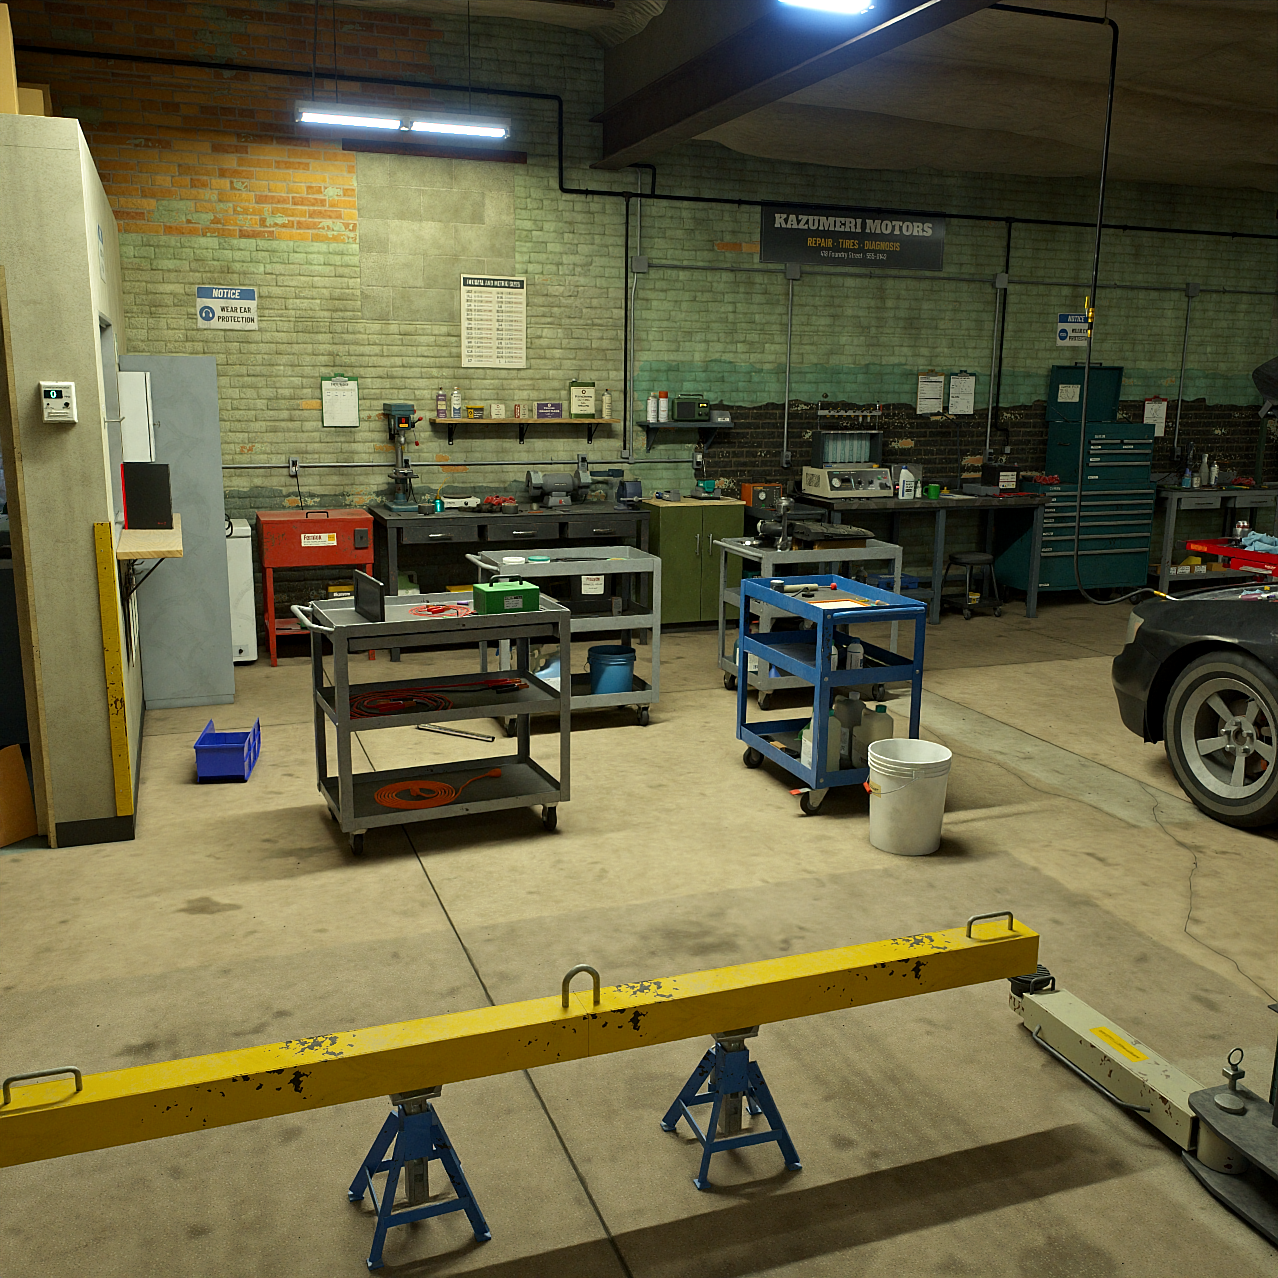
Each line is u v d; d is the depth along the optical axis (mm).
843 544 6547
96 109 6982
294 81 7309
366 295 7695
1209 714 5074
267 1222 2560
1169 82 6336
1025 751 5861
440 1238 2520
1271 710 4651
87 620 4416
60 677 4423
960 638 8383
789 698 6768
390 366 7833
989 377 9403
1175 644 5032
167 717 6247
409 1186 2542
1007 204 9157
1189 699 5045
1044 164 8255
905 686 7063
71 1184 2672
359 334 7731
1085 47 5631
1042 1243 2528
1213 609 4958
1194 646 5067
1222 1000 3529
